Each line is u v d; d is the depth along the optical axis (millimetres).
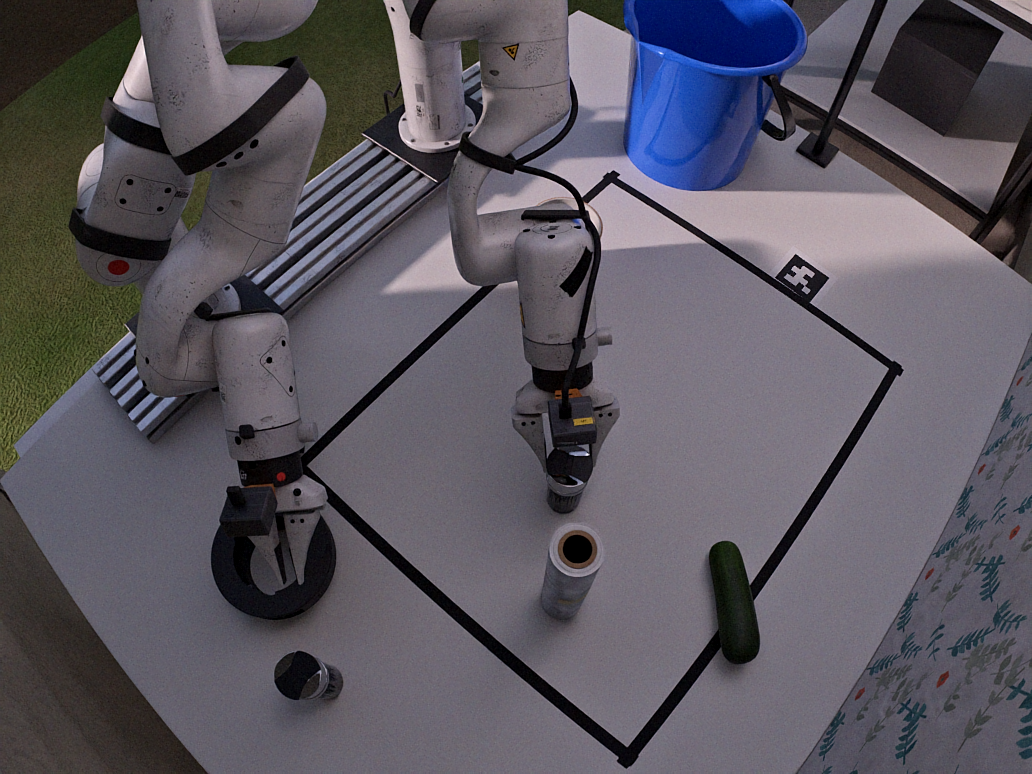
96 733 794
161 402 870
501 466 882
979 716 453
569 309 654
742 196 1097
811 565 826
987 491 776
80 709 811
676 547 837
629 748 728
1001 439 843
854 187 1117
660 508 859
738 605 760
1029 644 456
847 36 2227
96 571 801
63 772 630
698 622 795
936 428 912
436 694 754
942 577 737
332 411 913
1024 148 2366
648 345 965
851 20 2282
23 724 642
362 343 961
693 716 745
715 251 1043
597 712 748
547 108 612
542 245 627
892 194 1115
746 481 876
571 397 678
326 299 994
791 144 1159
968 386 944
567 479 755
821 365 955
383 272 1016
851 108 2032
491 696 755
